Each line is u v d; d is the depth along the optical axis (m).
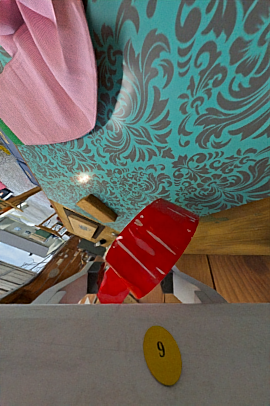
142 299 0.402
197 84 0.067
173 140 0.096
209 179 0.115
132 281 0.061
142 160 0.123
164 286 0.067
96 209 0.226
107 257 0.075
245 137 0.079
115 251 0.068
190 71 0.064
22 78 0.092
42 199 3.018
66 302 0.055
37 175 0.241
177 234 0.060
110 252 0.071
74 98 0.084
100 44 0.066
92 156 0.142
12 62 0.084
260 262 0.205
